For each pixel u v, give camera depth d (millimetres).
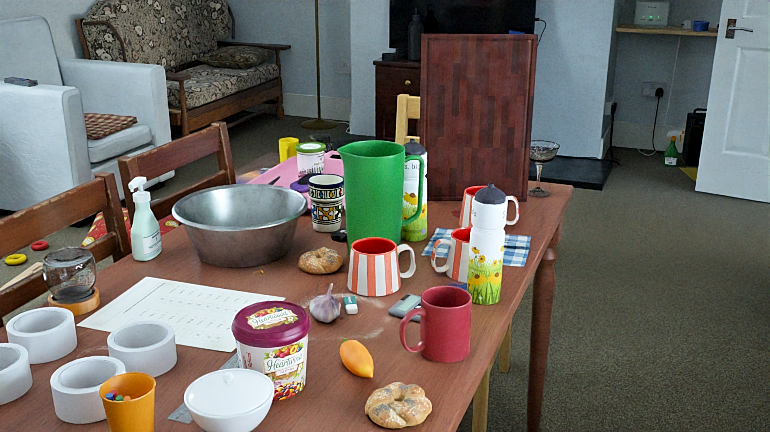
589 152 4881
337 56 5817
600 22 4613
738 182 4268
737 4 4018
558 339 2847
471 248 1428
